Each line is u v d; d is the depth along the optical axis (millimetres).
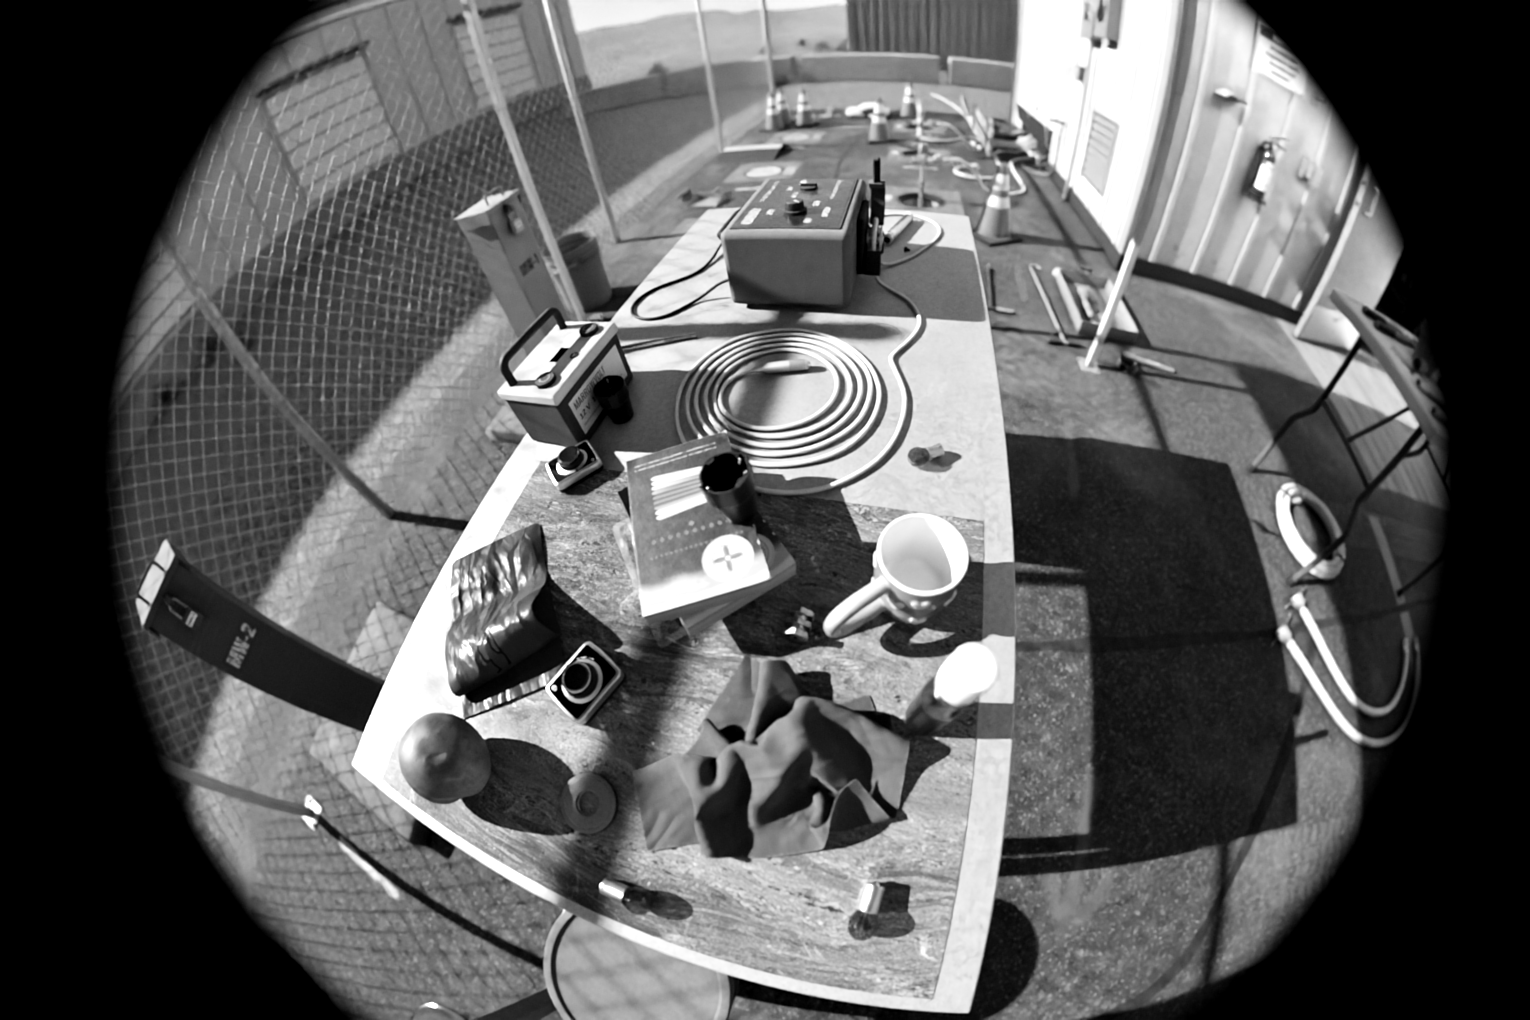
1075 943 636
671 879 295
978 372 601
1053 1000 560
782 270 667
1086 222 2559
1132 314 1914
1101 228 2327
